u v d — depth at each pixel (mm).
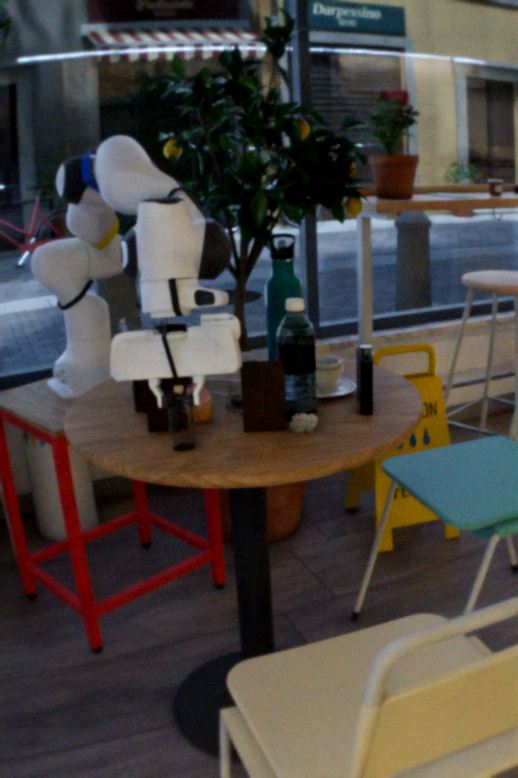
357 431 1231
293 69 2638
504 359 3294
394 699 601
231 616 1982
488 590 2027
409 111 2541
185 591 2105
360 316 2795
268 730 949
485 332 3206
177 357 1143
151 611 2010
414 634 569
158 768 1429
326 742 921
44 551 2070
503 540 2285
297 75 2618
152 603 2048
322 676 1058
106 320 1832
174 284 1104
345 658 1097
